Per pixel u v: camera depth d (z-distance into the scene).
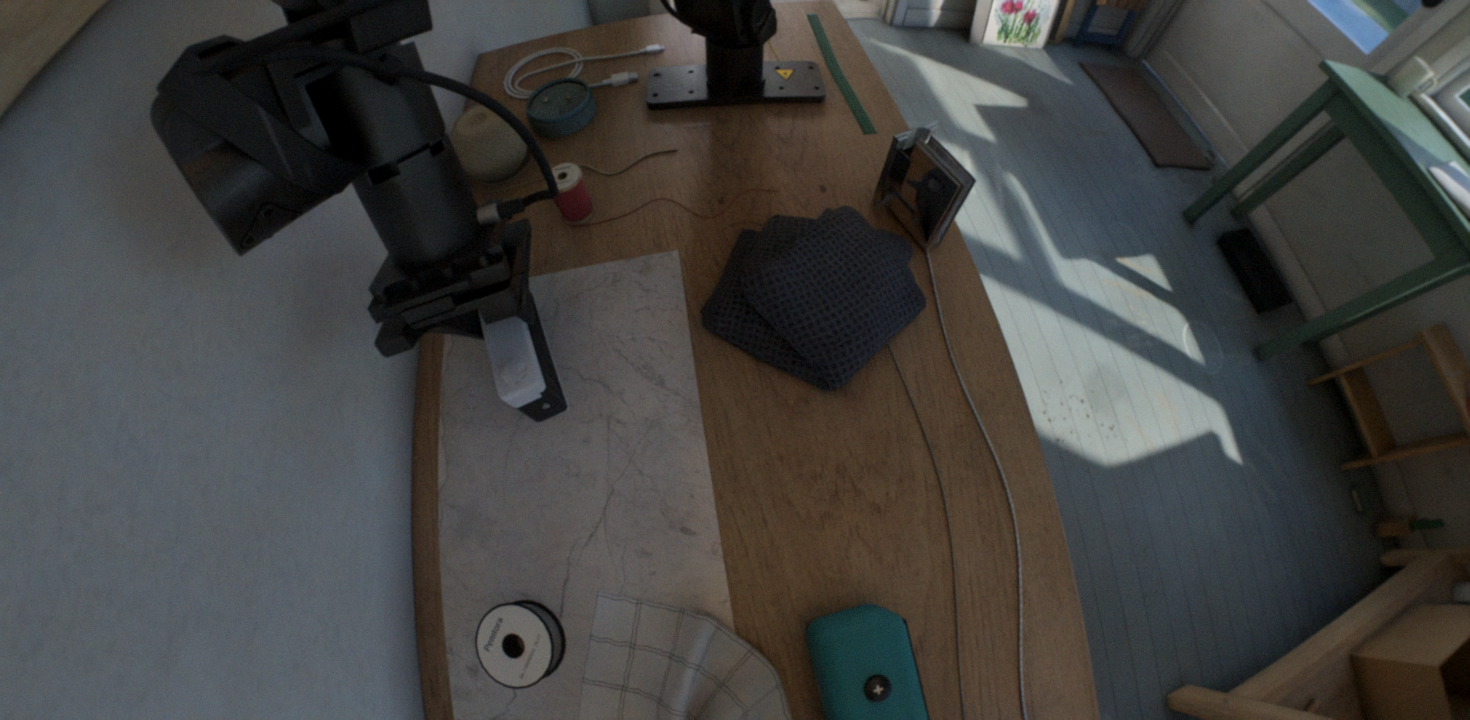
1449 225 0.545
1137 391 1.152
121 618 0.107
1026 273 1.303
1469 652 0.489
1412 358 0.835
